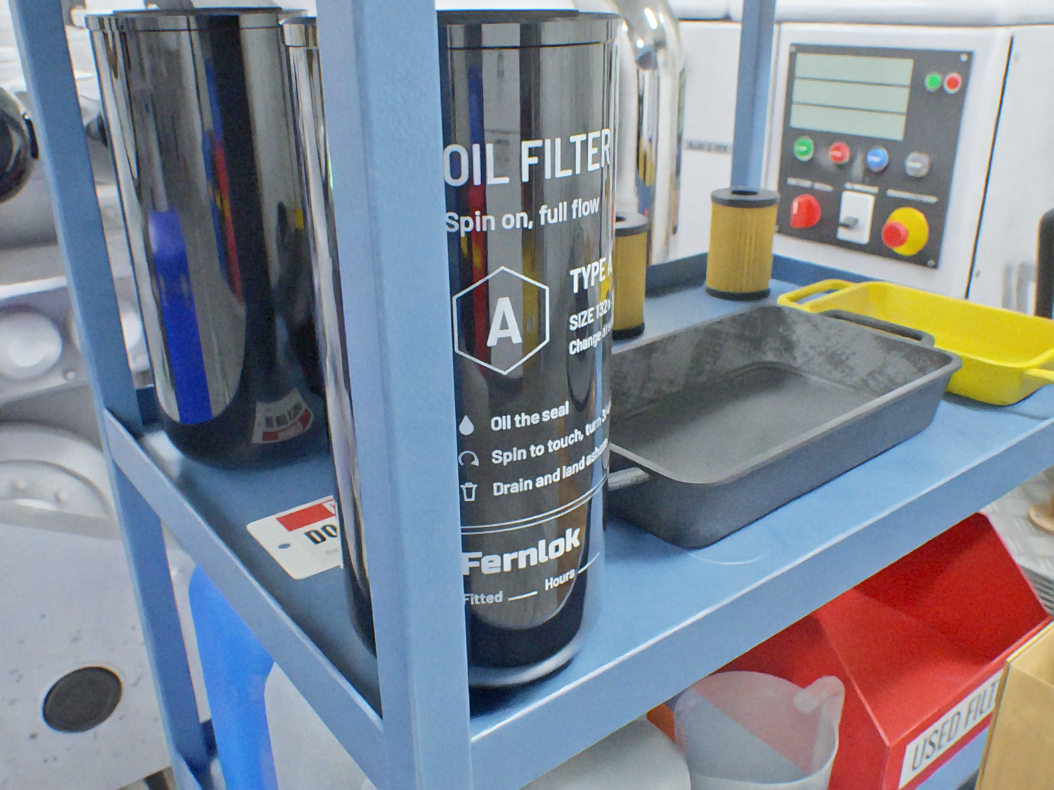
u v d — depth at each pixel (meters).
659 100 1.296
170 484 0.594
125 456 0.678
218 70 0.549
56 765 1.133
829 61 1.537
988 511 1.606
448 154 0.336
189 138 0.559
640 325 0.930
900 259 1.526
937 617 1.019
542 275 0.364
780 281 1.094
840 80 1.530
